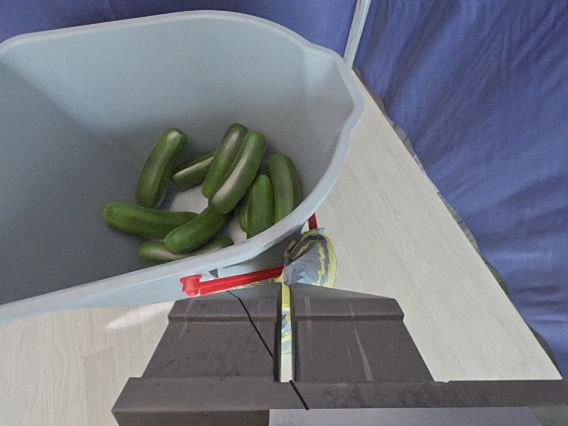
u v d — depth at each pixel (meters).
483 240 0.439
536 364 0.382
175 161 0.413
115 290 0.166
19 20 0.360
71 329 0.390
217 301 0.059
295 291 0.080
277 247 0.266
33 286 0.222
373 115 0.567
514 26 0.302
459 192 0.450
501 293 0.421
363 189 0.493
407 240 0.454
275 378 0.056
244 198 0.422
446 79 0.413
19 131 0.249
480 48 0.348
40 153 0.266
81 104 0.332
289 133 0.390
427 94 0.457
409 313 0.407
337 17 0.515
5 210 0.216
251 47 0.303
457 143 0.418
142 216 0.341
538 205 0.341
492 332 0.398
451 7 0.356
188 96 0.366
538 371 0.378
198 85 0.355
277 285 0.113
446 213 0.476
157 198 0.414
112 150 0.394
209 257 0.175
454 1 0.350
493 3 0.316
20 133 0.250
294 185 0.386
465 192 0.438
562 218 0.317
